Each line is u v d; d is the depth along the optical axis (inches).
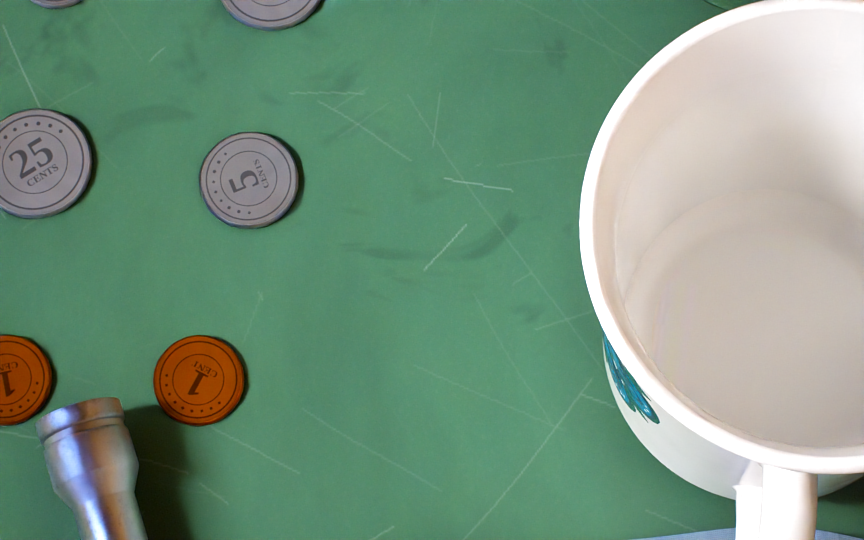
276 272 19.30
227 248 19.36
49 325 19.20
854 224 18.70
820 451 15.31
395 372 19.07
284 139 19.60
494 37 19.81
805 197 18.73
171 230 19.40
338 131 19.61
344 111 19.66
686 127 16.84
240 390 18.99
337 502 18.80
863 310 18.68
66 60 19.80
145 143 19.60
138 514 18.37
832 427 18.44
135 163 19.56
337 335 19.16
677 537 18.65
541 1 19.89
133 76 19.75
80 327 19.20
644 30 19.82
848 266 18.78
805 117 17.33
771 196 18.79
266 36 19.83
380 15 19.87
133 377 19.08
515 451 18.90
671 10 19.86
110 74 19.76
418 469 18.87
